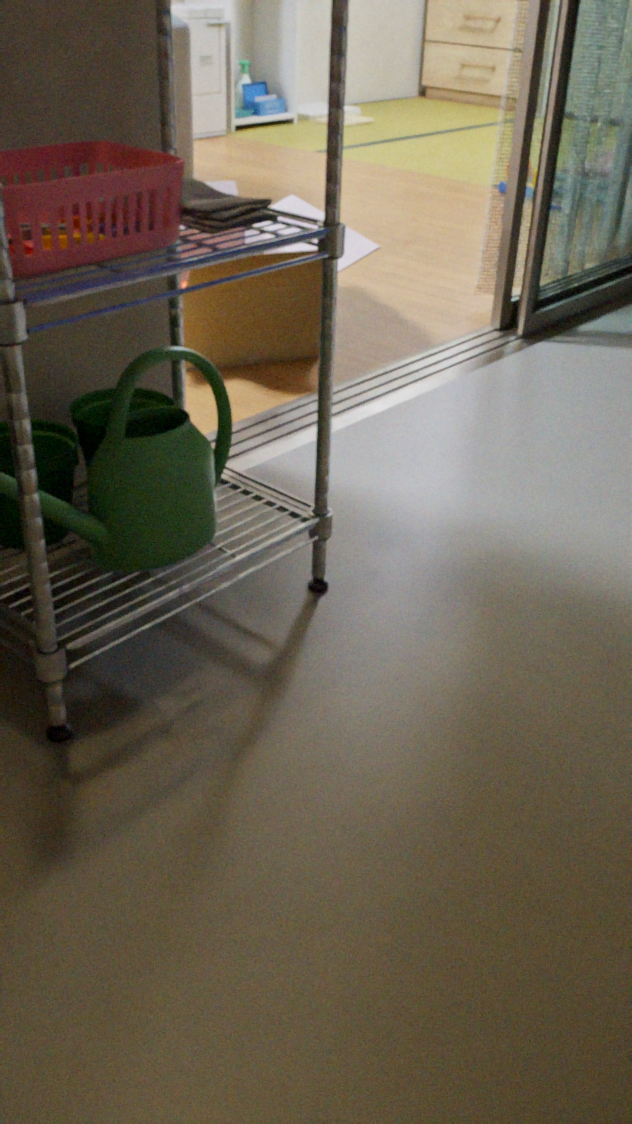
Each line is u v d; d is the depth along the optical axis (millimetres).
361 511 1574
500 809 1042
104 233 1012
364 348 2200
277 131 4609
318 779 1071
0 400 1284
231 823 1013
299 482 1650
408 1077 792
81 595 1350
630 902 945
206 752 1100
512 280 2269
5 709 1149
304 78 5154
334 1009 841
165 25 1186
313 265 1998
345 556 1458
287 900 935
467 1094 782
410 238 3027
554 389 2034
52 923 904
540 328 2326
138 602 1341
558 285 2319
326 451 1273
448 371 2082
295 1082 786
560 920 925
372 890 948
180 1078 785
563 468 1727
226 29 4348
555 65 1992
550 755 1114
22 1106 762
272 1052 806
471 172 3935
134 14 1222
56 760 1082
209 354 2050
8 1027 817
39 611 1021
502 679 1226
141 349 1425
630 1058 812
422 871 969
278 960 879
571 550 1494
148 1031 818
